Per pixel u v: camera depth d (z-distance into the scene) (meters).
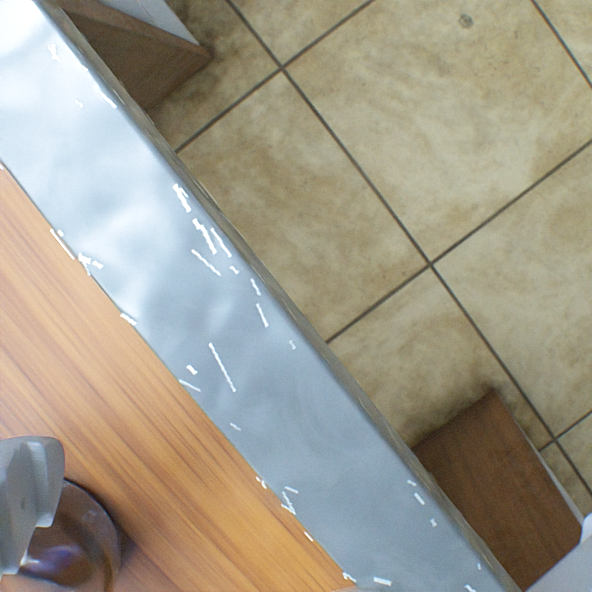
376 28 1.014
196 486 0.210
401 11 1.009
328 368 0.202
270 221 1.073
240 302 0.198
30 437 0.105
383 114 1.040
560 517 0.789
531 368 1.122
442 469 1.035
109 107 0.187
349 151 1.052
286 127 1.044
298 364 0.202
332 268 1.088
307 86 1.032
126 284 0.197
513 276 1.091
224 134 1.046
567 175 1.059
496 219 1.073
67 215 0.193
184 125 1.043
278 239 1.078
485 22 1.011
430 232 1.077
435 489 0.221
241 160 1.054
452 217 1.072
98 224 0.193
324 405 0.204
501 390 1.129
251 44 1.019
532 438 1.147
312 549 0.215
